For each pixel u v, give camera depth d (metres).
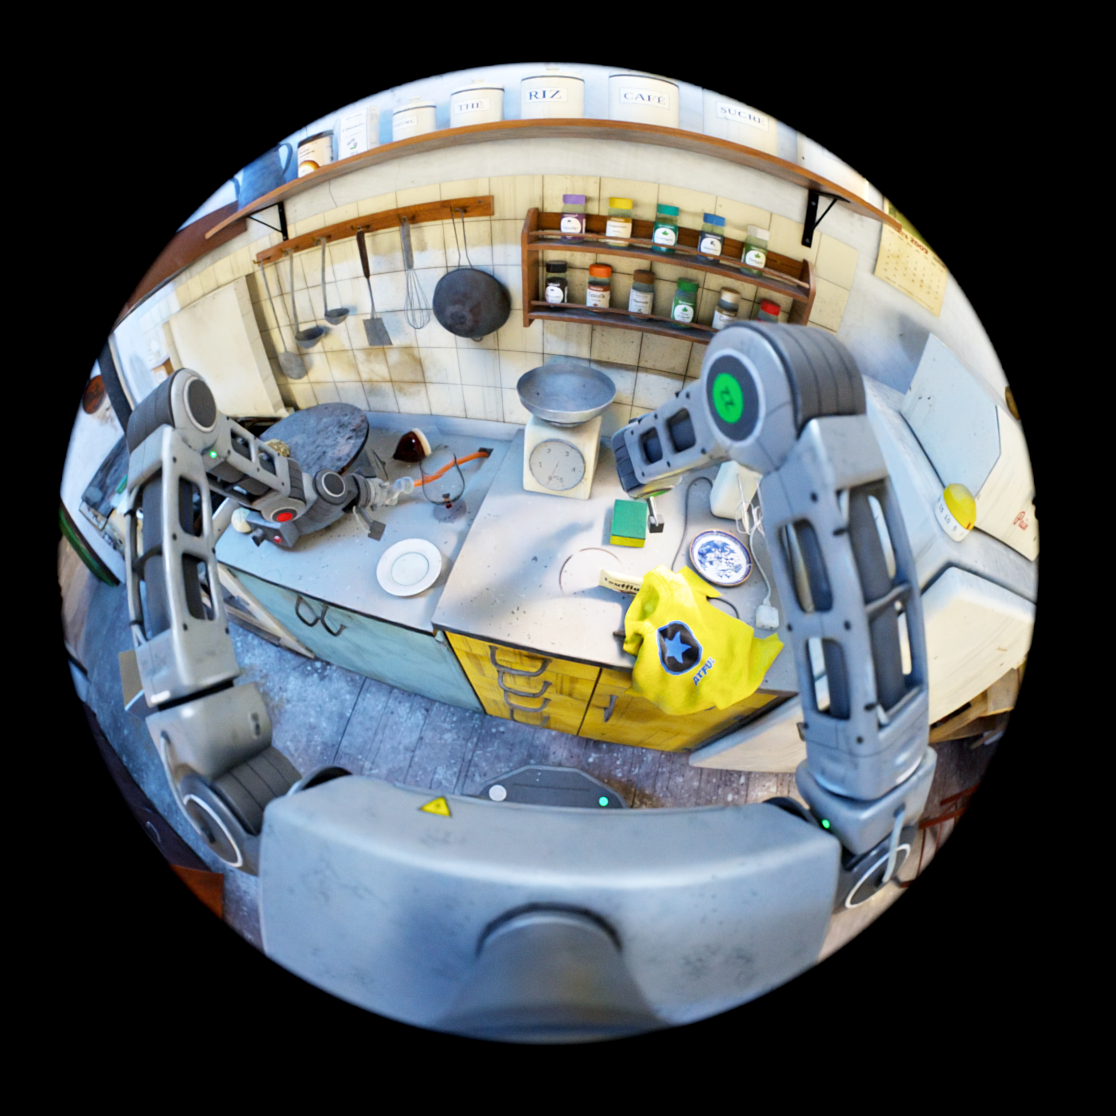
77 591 1.587
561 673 0.826
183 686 0.181
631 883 0.142
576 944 0.087
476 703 1.254
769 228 0.482
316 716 1.376
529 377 0.806
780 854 0.143
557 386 0.834
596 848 0.165
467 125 0.317
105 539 1.446
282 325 0.874
